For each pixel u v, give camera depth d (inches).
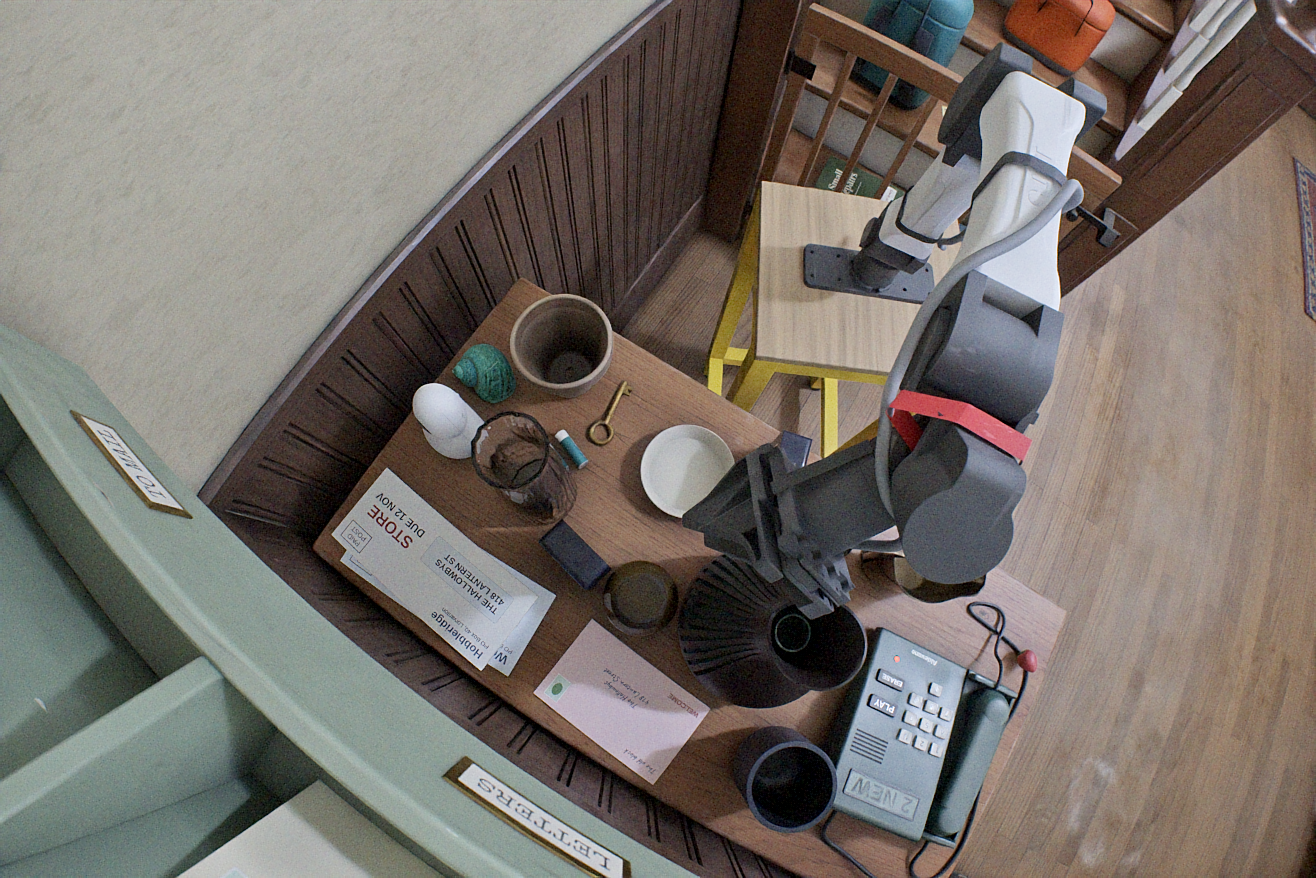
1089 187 35.64
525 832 7.19
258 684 6.57
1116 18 45.72
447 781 7.36
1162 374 64.81
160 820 6.08
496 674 23.27
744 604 19.97
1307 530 58.36
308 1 13.31
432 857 8.50
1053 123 13.02
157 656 9.19
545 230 34.19
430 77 19.47
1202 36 37.43
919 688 22.68
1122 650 52.65
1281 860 43.11
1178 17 42.86
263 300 18.21
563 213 34.98
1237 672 51.71
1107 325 66.65
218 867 5.81
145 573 6.89
